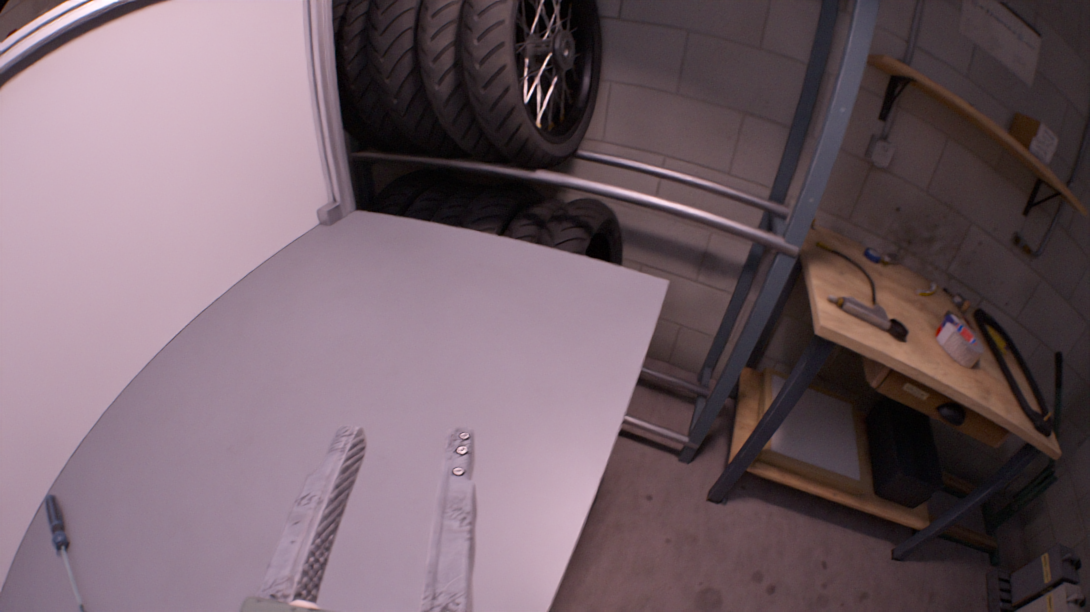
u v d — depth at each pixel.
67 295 0.254
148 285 0.399
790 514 1.197
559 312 0.564
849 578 1.031
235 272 0.569
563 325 0.545
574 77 0.894
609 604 0.992
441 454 0.397
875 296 0.730
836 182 0.908
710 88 0.887
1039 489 0.832
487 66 0.546
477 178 1.374
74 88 0.129
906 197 0.820
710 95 0.901
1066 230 0.503
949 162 0.675
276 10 0.370
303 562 0.110
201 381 0.424
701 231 1.207
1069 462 0.854
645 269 1.387
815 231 0.972
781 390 0.868
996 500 1.208
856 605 0.964
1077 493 0.744
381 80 0.603
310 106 0.565
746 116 0.902
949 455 1.273
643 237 1.305
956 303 0.840
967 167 0.648
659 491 1.240
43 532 0.203
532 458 0.404
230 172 0.475
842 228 0.988
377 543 0.327
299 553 0.112
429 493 0.367
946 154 0.667
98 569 0.220
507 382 0.469
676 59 0.863
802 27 0.652
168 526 0.287
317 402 0.424
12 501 0.164
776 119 0.870
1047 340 0.742
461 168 0.880
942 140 0.649
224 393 0.416
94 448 0.316
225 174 0.467
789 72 0.760
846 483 1.029
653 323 0.565
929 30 0.458
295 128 0.560
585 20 0.771
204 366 0.442
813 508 1.212
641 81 0.946
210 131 0.399
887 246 0.946
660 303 0.600
